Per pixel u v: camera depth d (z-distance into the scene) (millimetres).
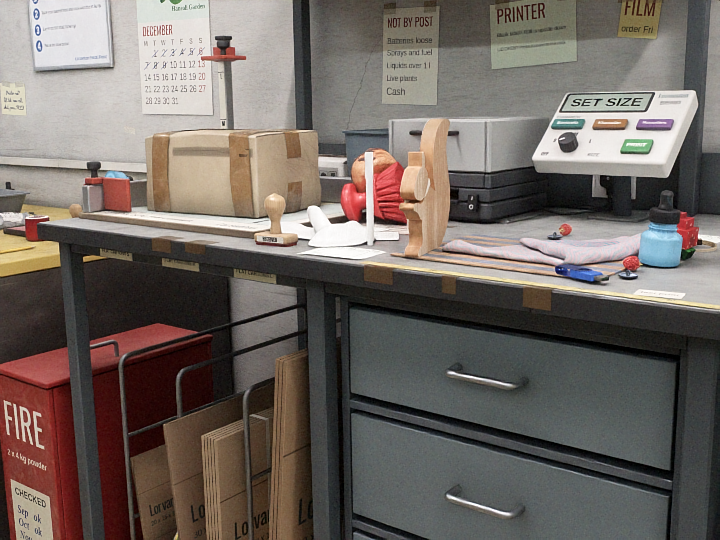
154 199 1623
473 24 1835
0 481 1926
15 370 1782
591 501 1060
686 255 1127
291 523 1356
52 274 1972
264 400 1717
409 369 1201
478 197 1481
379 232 1390
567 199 1727
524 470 1112
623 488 1031
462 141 1483
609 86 1677
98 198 1640
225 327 1855
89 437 1686
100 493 1721
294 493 1347
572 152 1450
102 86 2643
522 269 1074
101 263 2073
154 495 1746
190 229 1452
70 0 2660
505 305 1010
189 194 1570
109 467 1839
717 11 1535
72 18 2668
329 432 1280
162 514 1759
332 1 2054
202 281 2333
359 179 1511
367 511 1293
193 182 1557
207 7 2308
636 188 1638
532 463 1103
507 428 1118
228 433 1475
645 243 1088
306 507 1379
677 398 983
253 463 1522
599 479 1049
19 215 2421
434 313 1160
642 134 1408
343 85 2074
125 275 2132
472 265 1115
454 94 1891
